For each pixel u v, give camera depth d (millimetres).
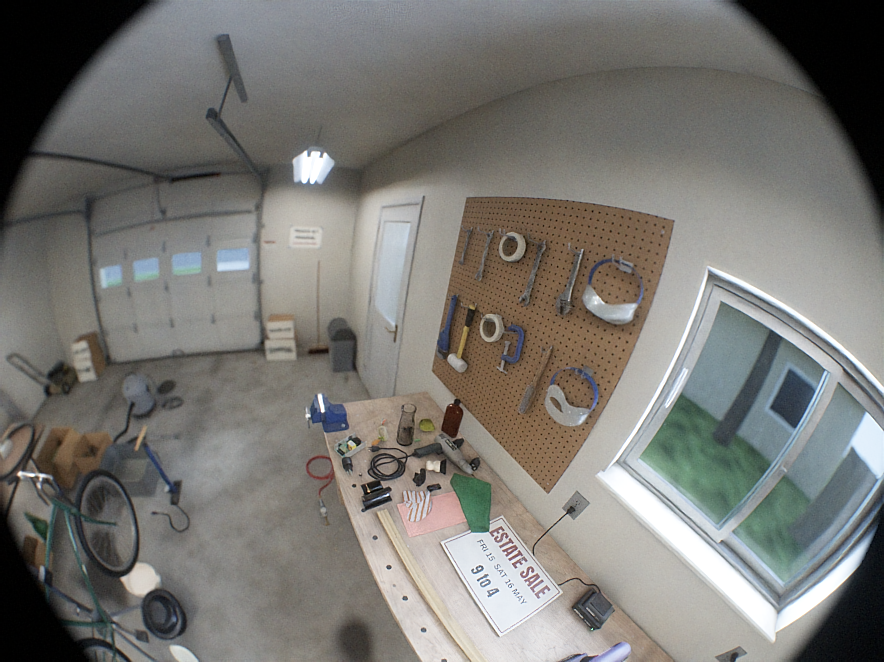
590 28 225
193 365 2484
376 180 2333
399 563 674
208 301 2522
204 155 1361
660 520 496
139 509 818
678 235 433
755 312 334
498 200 937
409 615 516
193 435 1648
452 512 894
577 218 665
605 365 656
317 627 807
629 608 485
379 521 804
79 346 1128
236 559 976
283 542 1223
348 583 1121
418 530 800
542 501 897
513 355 974
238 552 1024
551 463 837
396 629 918
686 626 269
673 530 456
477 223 1067
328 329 3110
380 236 2248
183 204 1749
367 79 734
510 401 1005
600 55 325
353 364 3420
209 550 928
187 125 690
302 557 1180
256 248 2598
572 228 688
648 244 497
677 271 458
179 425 1659
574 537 752
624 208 545
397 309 1979
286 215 2636
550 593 597
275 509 1415
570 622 494
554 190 732
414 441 1217
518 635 471
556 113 622
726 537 352
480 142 990
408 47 496
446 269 1354
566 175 677
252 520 1268
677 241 439
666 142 364
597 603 494
